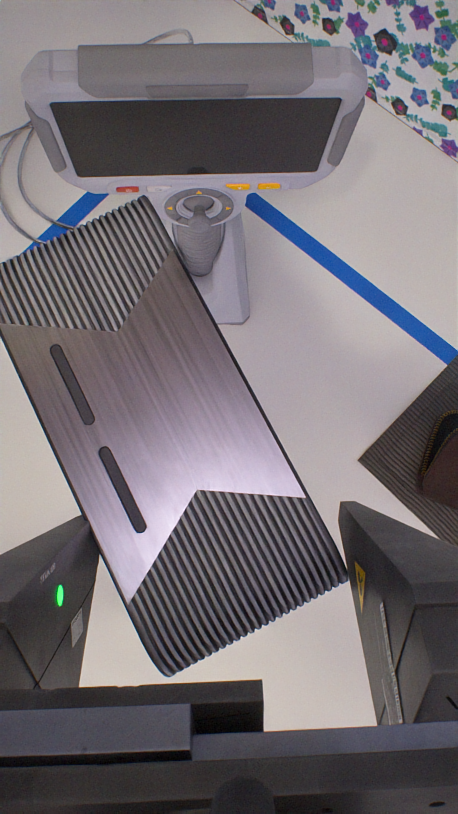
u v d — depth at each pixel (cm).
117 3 61.2
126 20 60.7
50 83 28.2
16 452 50.0
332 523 49.7
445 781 10.5
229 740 11.6
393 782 10.5
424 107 56.2
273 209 56.3
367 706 46.5
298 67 28.6
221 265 47.9
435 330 54.2
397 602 14.7
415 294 54.9
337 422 51.8
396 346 53.6
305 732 11.7
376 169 57.8
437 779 10.5
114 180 36.7
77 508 49.1
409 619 13.6
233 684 11.8
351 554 20.5
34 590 15.1
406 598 13.8
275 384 52.3
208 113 30.9
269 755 11.4
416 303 54.7
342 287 54.7
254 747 11.5
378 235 56.2
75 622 18.5
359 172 57.7
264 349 53.0
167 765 10.8
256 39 60.8
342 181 57.3
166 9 61.3
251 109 30.7
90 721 11.4
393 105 58.5
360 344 53.5
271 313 53.8
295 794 10.4
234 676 46.6
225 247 47.3
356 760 10.8
